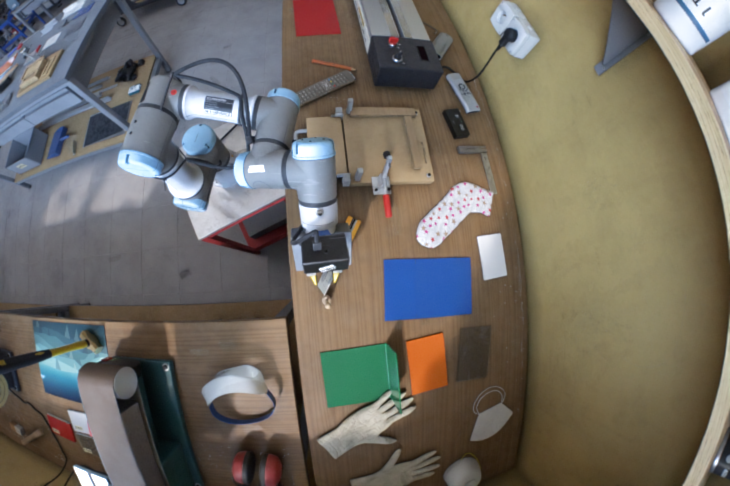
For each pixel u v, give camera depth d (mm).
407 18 556
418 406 532
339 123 569
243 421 502
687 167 150
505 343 557
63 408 469
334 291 553
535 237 552
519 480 473
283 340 536
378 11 554
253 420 504
